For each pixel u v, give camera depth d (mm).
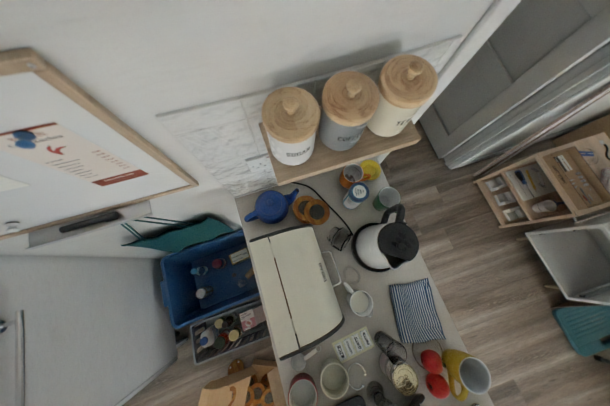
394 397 781
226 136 537
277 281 690
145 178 591
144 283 1330
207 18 313
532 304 1758
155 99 400
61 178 500
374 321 832
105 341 1009
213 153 585
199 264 1712
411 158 2011
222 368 1566
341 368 785
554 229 1559
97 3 270
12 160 422
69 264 956
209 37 335
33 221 623
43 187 510
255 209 827
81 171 496
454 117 1765
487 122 1532
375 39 435
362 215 927
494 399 1601
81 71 329
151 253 1357
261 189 932
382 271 853
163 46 328
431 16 434
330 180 958
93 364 937
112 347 1032
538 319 1735
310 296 702
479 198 1945
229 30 334
